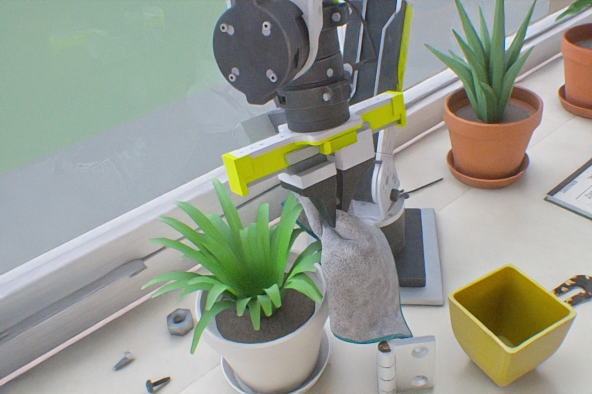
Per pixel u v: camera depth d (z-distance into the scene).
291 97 0.421
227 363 0.592
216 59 0.372
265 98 0.370
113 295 0.686
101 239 0.657
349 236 0.487
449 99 0.812
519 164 0.802
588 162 0.809
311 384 0.553
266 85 0.363
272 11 0.342
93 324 0.685
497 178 0.799
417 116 0.935
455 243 0.720
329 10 0.397
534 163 0.845
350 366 0.584
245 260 0.560
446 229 0.746
